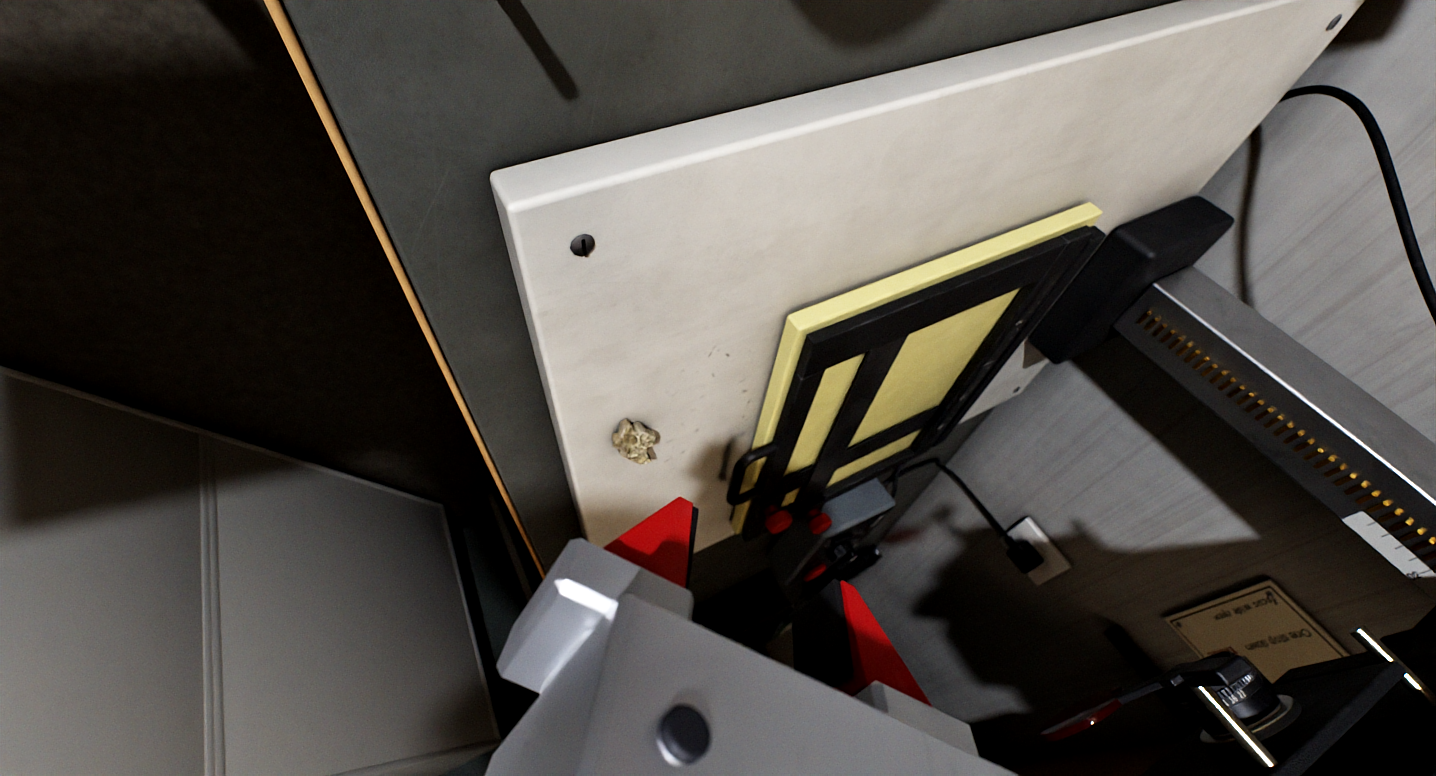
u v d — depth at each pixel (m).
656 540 0.113
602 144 0.227
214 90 0.880
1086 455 0.745
